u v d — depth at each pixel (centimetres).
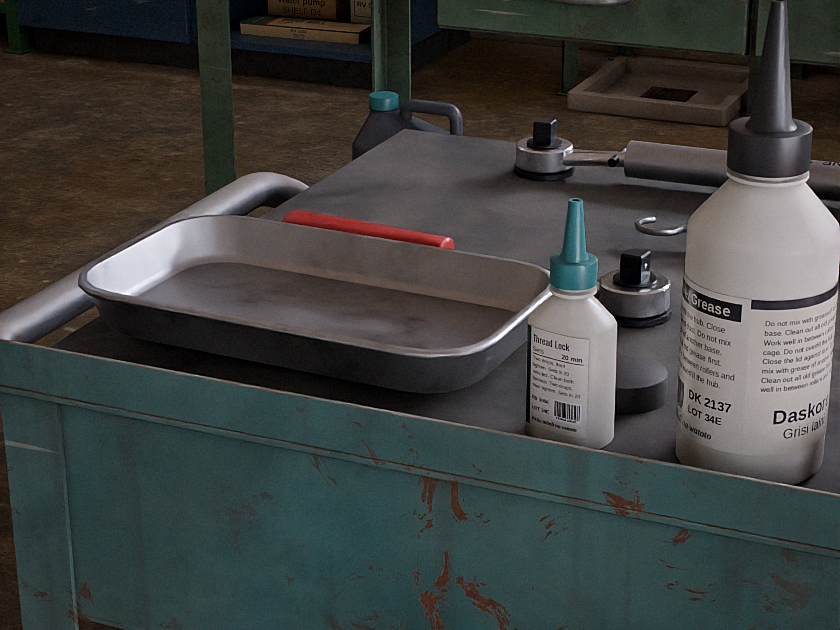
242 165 420.0
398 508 89.4
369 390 94.6
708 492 81.4
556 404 87.5
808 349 82.0
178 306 94.6
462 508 87.9
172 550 96.3
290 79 489.5
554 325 86.3
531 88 480.9
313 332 91.3
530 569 87.5
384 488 89.4
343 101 470.0
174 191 402.7
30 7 508.4
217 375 96.4
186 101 470.6
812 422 83.7
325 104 467.4
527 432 89.5
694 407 84.3
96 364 93.2
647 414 91.8
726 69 480.2
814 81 486.3
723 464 84.0
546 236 116.2
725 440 83.5
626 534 84.7
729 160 81.5
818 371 82.9
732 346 81.8
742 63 501.3
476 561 88.6
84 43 512.5
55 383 94.7
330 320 99.1
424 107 301.2
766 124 80.4
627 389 91.3
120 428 94.9
